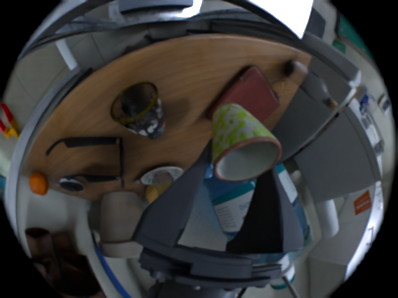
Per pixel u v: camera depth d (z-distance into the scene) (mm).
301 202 387
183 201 53
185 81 110
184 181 61
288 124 346
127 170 224
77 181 170
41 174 85
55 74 230
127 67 73
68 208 197
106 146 142
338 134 158
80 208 256
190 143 223
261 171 78
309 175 317
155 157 221
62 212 161
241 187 229
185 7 234
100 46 324
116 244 181
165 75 96
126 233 221
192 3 200
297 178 455
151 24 355
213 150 72
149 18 260
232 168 88
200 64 97
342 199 287
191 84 116
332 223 165
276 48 86
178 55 82
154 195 316
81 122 90
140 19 246
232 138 58
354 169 100
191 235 403
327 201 225
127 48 399
